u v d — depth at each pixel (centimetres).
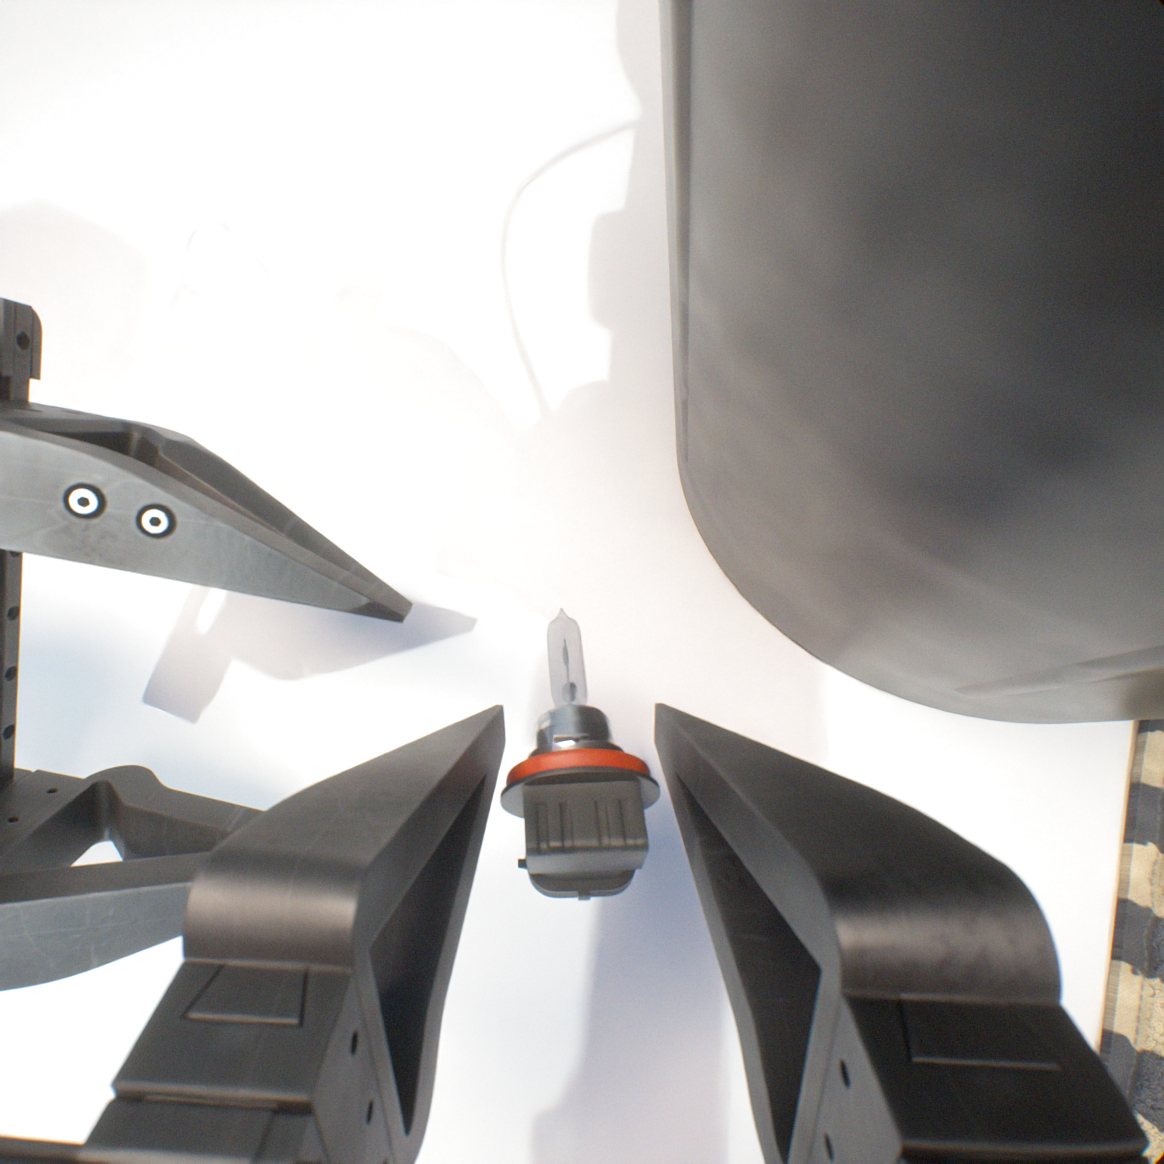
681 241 14.0
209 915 6.9
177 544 11.2
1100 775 19.8
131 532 10.9
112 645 25.1
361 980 6.9
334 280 31.8
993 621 13.1
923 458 10.5
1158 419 7.3
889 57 6.8
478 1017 19.0
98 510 10.6
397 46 39.4
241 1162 5.3
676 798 12.3
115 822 16.0
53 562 26.9
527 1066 18.4
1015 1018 5.8
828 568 16.1
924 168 7.3
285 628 24.6
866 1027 5.8
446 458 27.0
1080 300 6.9
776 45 8.2
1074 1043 5.5
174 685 24.2
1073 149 6.0
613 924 19.6
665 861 20.1
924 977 6.0
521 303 30.0
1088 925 18.4
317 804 8.7
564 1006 18.9
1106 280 6.6
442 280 31.1
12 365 13.2
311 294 31.6
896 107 7.1
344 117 37.1
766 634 22.7
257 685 23.8
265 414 28.9
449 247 31.9
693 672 22.4
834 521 14.2
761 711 21.6
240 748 23.0
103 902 12.5
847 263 9.1
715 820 9.8
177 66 40.9
